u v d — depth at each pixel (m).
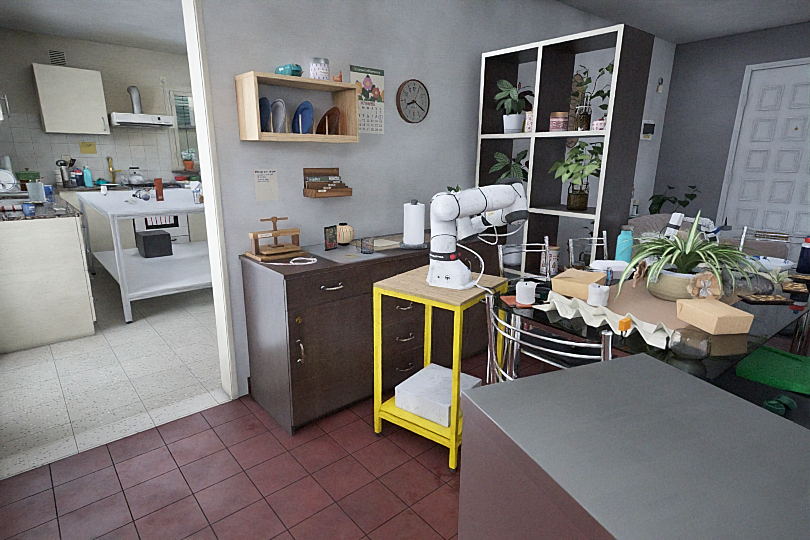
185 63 5.859
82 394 2.544
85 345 3.171
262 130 2.159
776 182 4.643
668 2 3.700
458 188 2.858
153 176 5.861
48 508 1.753
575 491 0.641
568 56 2.896
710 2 3.721
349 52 2.548
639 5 3.762
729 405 0.867
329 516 1.701
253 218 2.371
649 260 2.352
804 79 4.390
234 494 1.809
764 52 4.571
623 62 2.431
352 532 1.632
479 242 2.744
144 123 5.675
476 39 3.154
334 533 1.628
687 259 1.798
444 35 2.964
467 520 0.940
